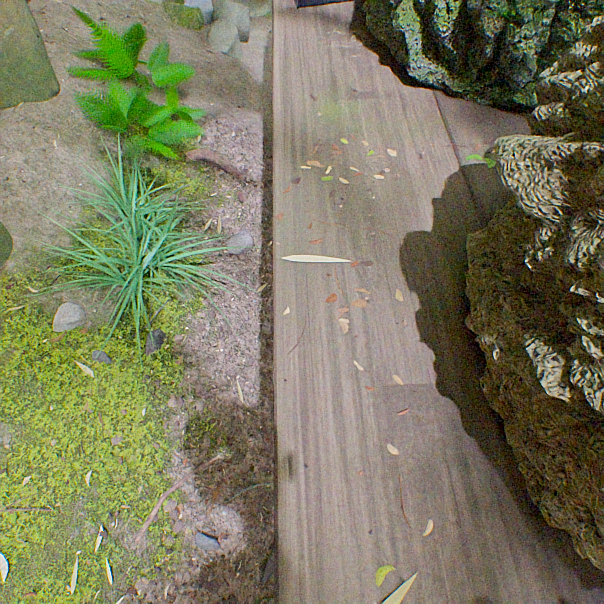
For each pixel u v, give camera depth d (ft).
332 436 1.171
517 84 1.780
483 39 1.774
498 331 0.996
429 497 1.082
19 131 3.480
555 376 0.797
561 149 0.797
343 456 1.141
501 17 1.700
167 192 3.907
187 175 4.107
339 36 2.339
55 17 4.689
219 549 2.800
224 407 3.133
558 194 0.784
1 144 3.347
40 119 3.637
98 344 2.933
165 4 6.188
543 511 0.967
